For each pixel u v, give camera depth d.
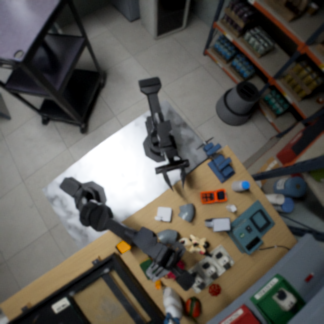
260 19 1.600
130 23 2.209
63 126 1.879
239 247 0.806
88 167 1.025
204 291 0.775
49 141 1.841
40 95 1.222
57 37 1.340
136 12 2.080
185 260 0.805
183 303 0.762
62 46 1.318
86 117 1.904
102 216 0.592
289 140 1.367
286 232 0.836
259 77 1.940
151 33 2.068
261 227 0.820
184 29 2.202
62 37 1.339
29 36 0.878
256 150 1.867
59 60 1.286
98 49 2.105
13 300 0.738
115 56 2.082
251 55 1.543
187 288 0.447
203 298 0.768
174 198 0.863
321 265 0.582
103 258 0.798
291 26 1.110
